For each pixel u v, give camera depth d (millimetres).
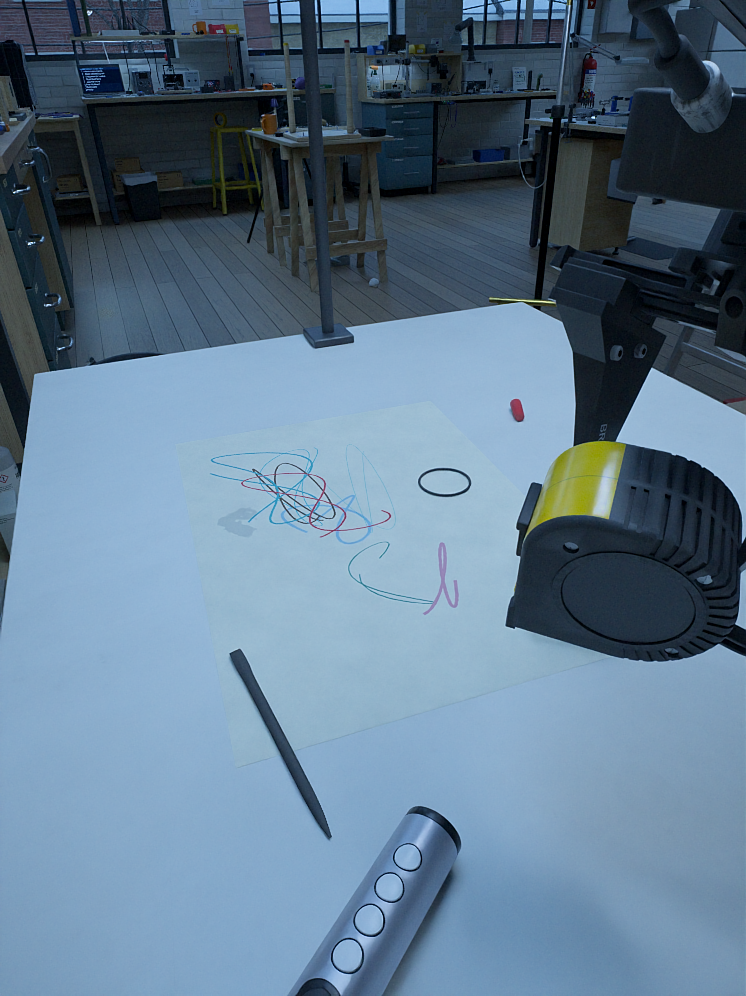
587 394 279
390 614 488
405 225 5209
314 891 326
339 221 4250
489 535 567
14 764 391
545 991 289
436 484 637
